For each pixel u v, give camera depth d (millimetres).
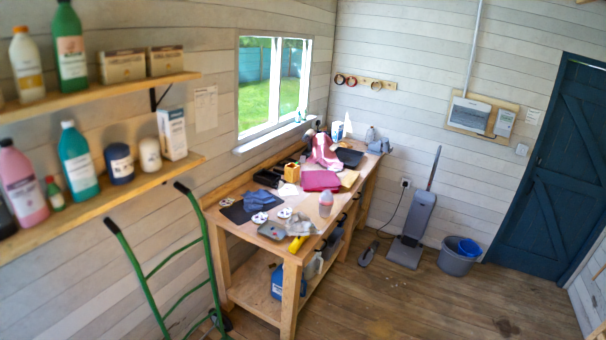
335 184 1663
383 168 2496
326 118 2627
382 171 2512
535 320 1626
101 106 795
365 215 2655
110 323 990
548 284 1951
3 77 500
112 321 999
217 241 1463
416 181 2372
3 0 439
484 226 2158
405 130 2268
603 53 1248
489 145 1933
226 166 1504
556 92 1524
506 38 1597
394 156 2405
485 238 2185
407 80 2109
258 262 1935
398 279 2137
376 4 1995
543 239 1926
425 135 2192
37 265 680
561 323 1554
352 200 1826
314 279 1822
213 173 1422
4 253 464
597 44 1253
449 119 1976
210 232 1465
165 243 1224
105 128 831
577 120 1512
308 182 1693
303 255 1154
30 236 534
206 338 1558
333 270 2223
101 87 656
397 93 2191
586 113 1470
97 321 926
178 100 1091
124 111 881
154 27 880
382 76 2203
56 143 685
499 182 1977
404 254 2319
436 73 1969
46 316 717
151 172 906
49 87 622
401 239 2621
